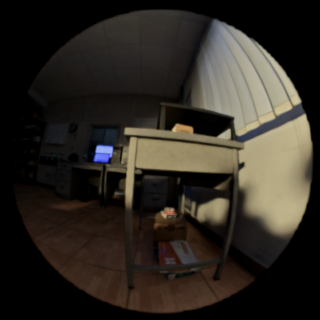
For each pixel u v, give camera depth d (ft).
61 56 4.038
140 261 1.980
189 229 4.007
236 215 2.242
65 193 5.719
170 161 1.522
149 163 1.491
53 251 1.354
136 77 7.518
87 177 7.761
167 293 1.093
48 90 6.843
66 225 2.765
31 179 6.796
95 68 6.100
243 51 1.506
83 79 6.928
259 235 1.422
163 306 0.809
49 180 7.640
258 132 1.814
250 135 2.054
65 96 8.497
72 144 8.372
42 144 7.964
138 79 7.742
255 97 1.535
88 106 8.994
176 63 6.096
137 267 1.251
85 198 6.270
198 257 2.156
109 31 3.456
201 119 1.914
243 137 2.288
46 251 1.223
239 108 2.082
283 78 0.815
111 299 0.806
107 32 3.492
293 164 1.027
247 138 2.153
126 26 3.336
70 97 8.847
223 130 2.004
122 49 4.909
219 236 2.674
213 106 3.299
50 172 7.758
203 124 2.086
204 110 1.677
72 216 3.646
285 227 0.942
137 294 1.025
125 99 9.418
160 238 2.746
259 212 1.596
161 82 8.056
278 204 1.214
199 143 1.600
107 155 7.292
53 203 4.339
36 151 7.769
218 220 2.935
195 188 5.049
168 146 1.548
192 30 3.537
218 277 1.293
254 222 1.652
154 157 1.508
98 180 7.831
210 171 1.559
